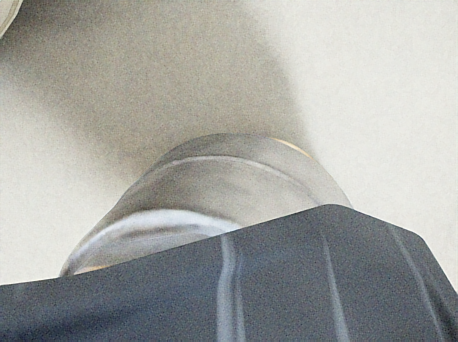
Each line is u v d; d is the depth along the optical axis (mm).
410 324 59
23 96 117
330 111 106
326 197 86
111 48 111
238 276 54
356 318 56
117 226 72
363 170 108
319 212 69
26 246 127
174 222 70
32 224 125
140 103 113
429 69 101
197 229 70
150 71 111
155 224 71
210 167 82
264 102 108
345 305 57
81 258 74
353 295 59
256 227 60
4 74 117
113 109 114
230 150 87
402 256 69
